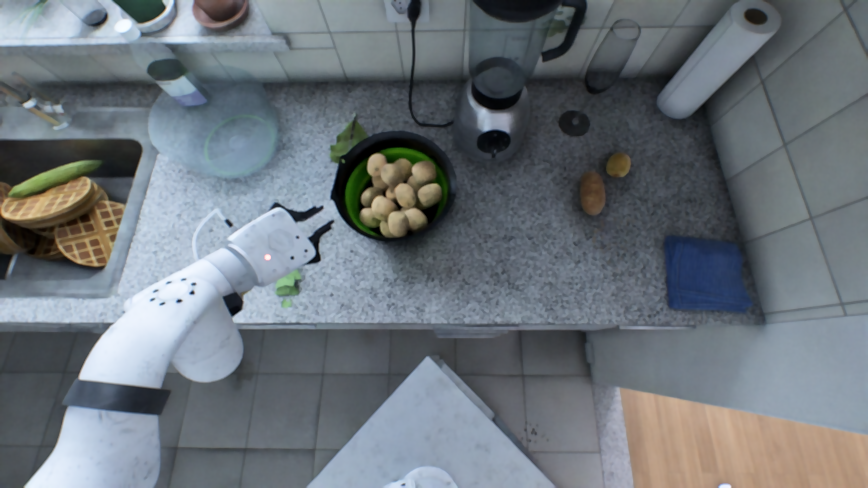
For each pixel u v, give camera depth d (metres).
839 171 0.549
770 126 0.666
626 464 1.389
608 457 1.398
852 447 1.389
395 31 0.747
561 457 1.401
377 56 0.809
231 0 0.740
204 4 0.712
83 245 0.854
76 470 0.273
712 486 1.359
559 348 1.533
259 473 1.408
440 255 0.732
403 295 0.708
